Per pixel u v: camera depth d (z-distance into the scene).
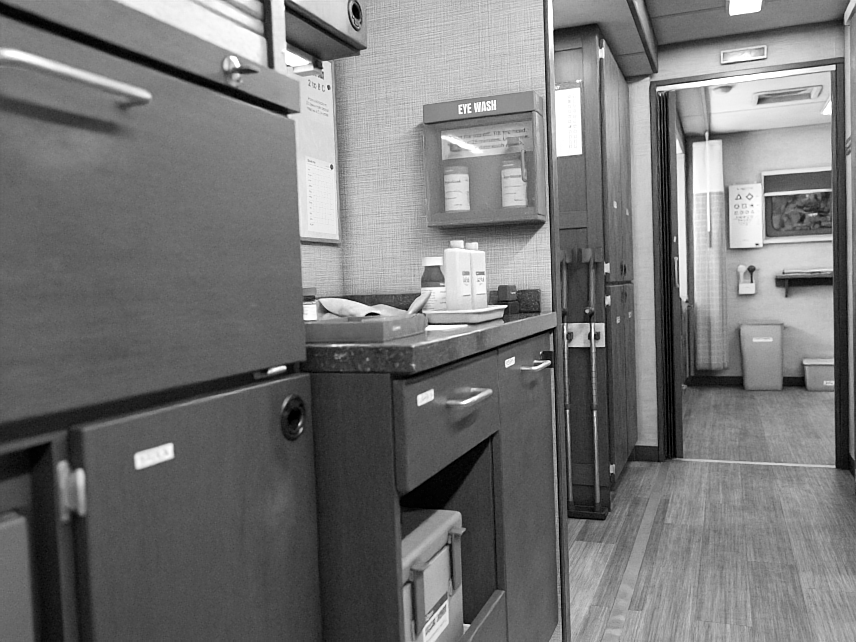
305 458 1.077
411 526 1.369
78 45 0.710
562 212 3.217
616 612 2.257
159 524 0.799
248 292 0.956
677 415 4.037
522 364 1.666
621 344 3.502
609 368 3.218
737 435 4.635
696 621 2.182
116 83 0.701
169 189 0.823
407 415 1.064
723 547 2.760
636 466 3.977
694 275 6.723
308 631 1.076
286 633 1.023
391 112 2.062
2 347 0.630
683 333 6.035
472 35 1.967
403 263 2.075
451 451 1.230
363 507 1.086
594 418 3.137
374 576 1.086
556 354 1.934
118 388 0.749
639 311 4.045
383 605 1.083
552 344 1.938
